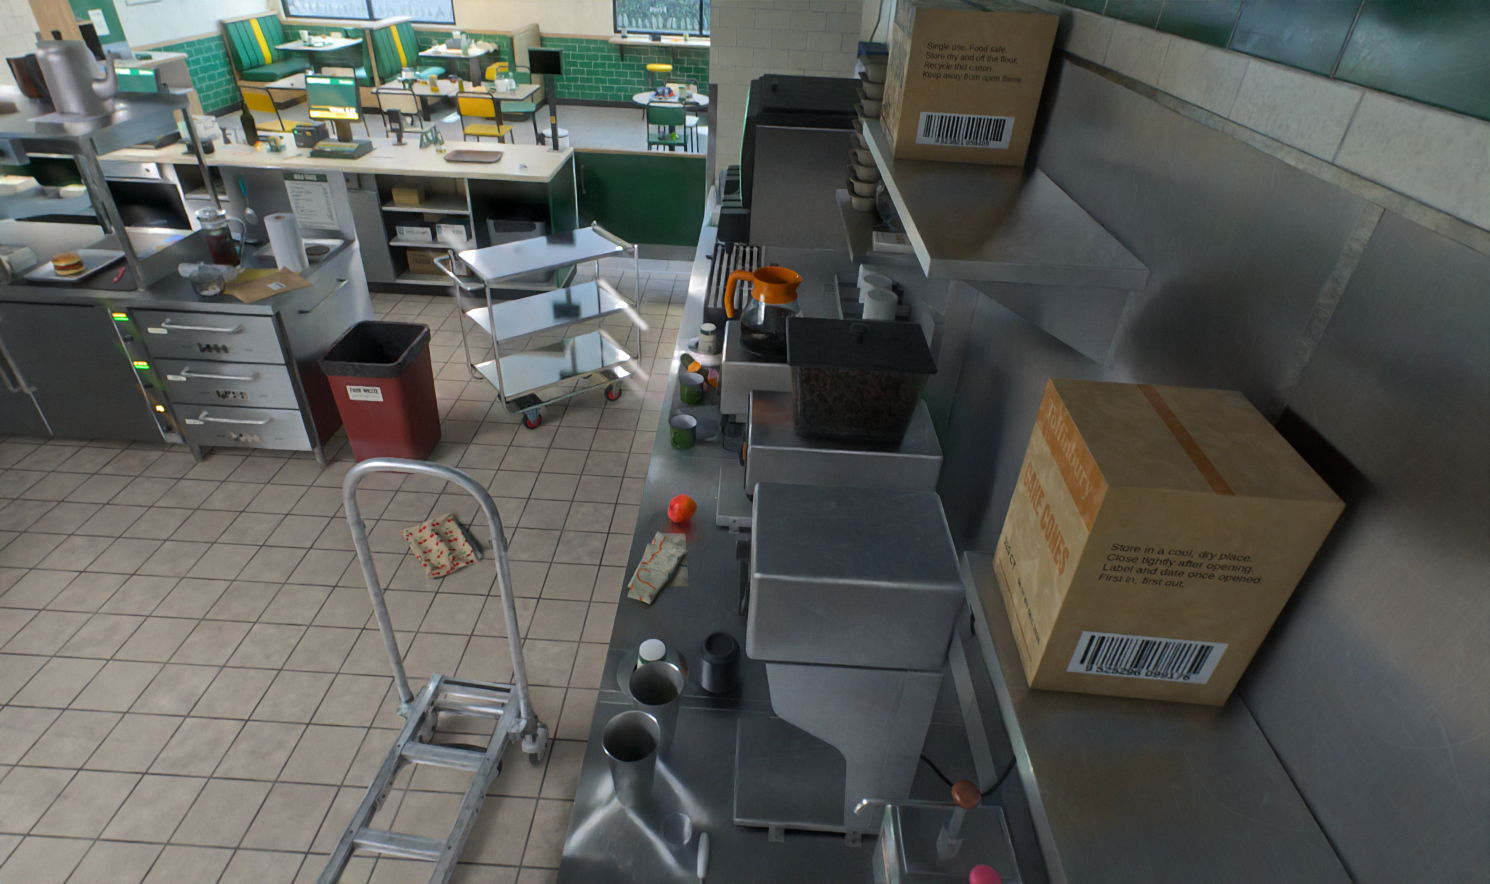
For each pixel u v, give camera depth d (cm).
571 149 543.3
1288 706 74.6
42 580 307.1
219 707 262.1
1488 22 57.8
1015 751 77.6
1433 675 59.5
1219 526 67.8
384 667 278.3
